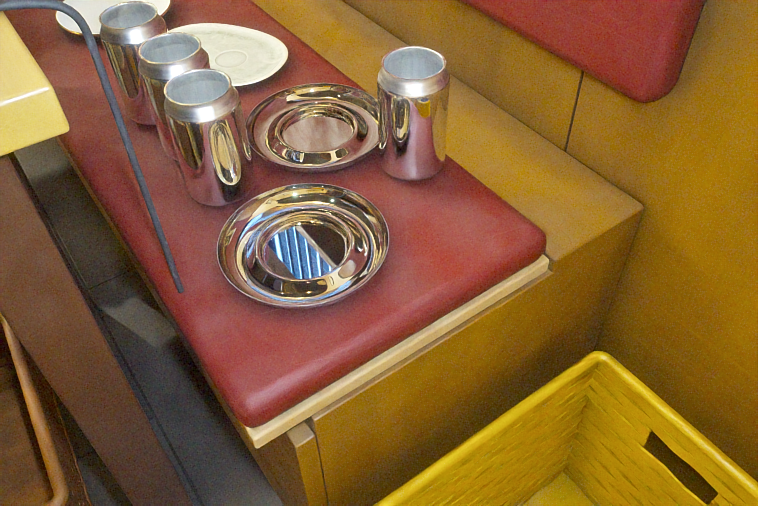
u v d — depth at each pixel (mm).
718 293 661
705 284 670
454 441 764
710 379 722
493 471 753
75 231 1254
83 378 481
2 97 310
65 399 483
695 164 617
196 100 622
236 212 615
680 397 774
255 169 679
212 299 562
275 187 659
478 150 752
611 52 576
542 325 712
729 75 551
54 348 449
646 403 721
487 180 717
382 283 571
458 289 572
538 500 878
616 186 712
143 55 638
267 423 523
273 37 836
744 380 682
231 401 504
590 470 852
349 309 552
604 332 839
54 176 1366
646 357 793
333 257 591
